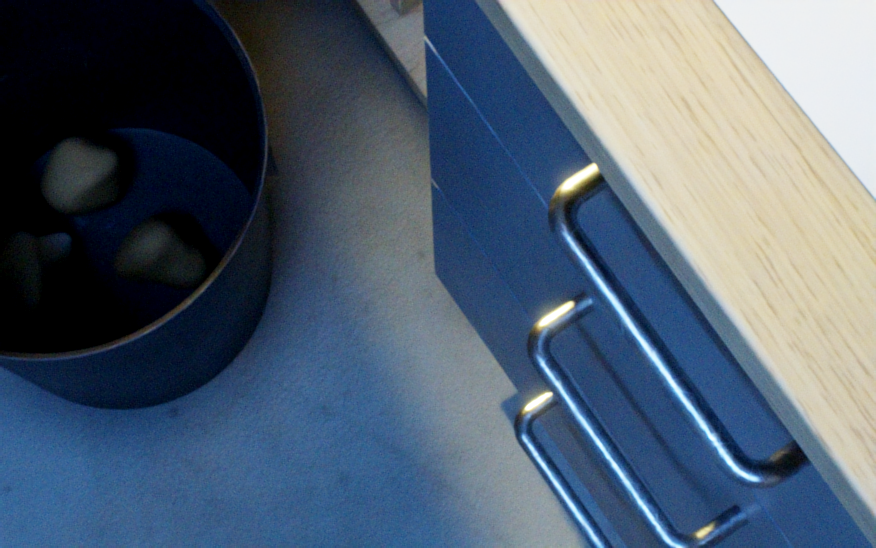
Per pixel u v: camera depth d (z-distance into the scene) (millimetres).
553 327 1075
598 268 815
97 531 1612
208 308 1388
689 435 1058
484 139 1075
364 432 1626
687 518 1211
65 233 1633
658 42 747
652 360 808
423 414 1628
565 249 820
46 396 1635
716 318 741
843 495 730
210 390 1635
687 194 735
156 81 1569
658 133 740
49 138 1656
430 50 1063
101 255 1655
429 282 1651
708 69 744
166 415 1631
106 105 1631
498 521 1610
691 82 743
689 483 1138
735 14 747
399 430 1626
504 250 1223
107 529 1612
